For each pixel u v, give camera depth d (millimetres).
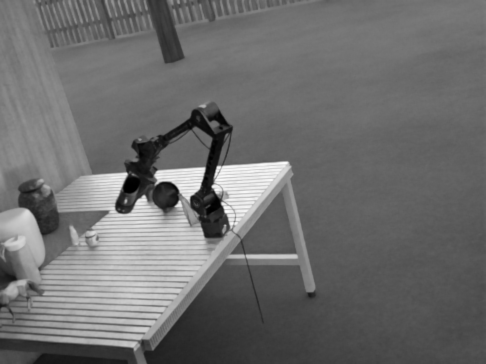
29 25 3817
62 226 3308
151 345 2245
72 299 2607
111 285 2636
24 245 2730
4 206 3571
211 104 2561
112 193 3579
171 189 3210
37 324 2495
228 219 2836
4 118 3609
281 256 3606
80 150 4136
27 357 3648
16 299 2721
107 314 2439
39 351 2424
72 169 4061
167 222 3058
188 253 2726
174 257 2724
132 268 2724
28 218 2850
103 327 2364
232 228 2797
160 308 2389
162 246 2843
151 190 3322
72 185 3854
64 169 3999
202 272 2561
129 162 2988
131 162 2968
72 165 4063
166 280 2565
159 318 2336
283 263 3595
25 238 2745
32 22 3839
